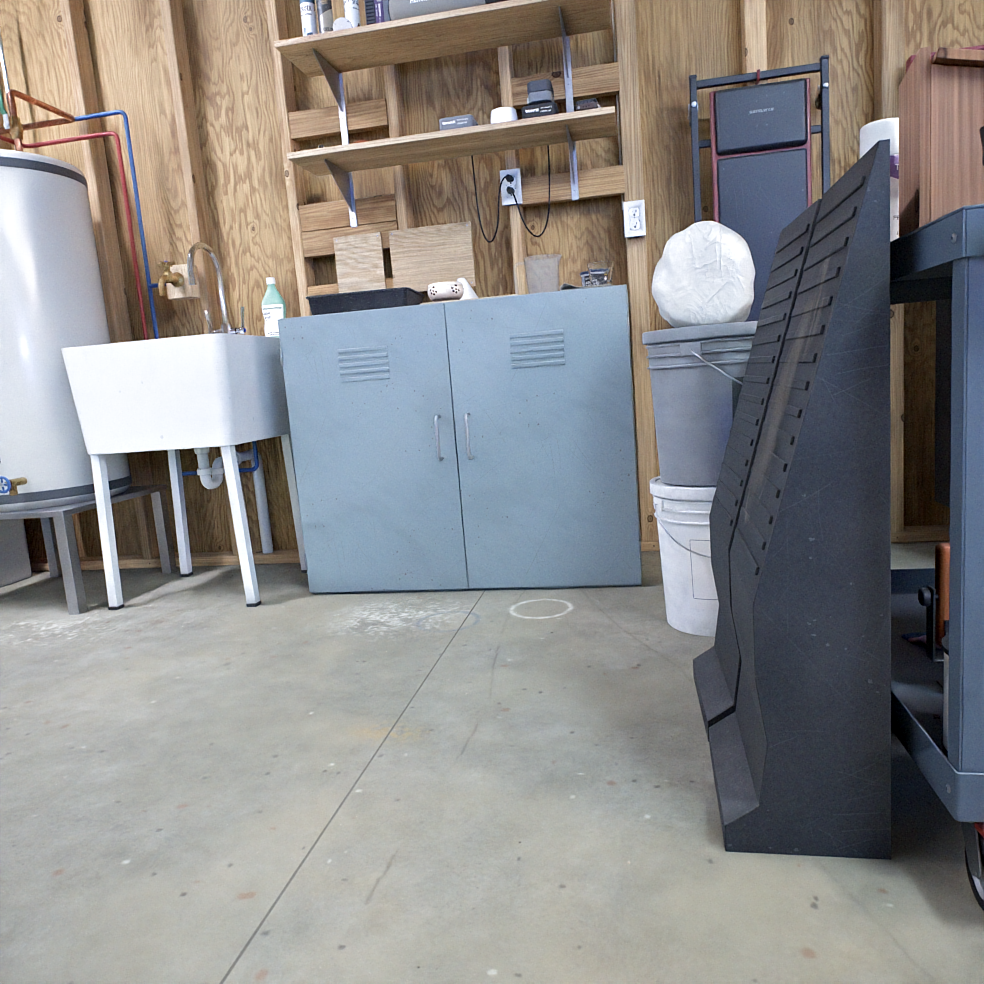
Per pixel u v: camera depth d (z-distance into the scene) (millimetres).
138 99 2914
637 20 2558
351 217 2742
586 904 962
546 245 2728
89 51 2908
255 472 3003
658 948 880
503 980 852
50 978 909
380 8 2448
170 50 2771
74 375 2384
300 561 2830
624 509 2277
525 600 2273
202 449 2621
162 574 2997
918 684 1209
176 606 2513
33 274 2464
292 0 2751
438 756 1371
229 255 2948
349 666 1848
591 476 2279
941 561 1132
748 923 908
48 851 1171
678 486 1851
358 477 2414
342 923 963
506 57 2567
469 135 2392
